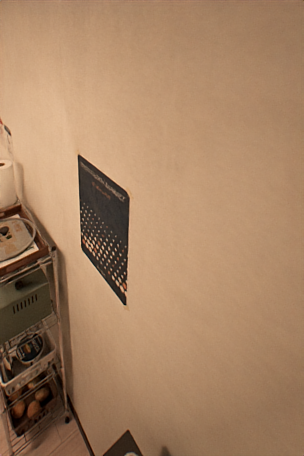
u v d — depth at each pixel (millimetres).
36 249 1220
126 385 965
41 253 1188
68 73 887
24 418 1526
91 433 1426
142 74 600
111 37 666
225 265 511
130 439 749
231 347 536
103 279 959
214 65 453
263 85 395
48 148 1167
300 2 340
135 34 595
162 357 744
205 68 468
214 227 516
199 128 502
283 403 464
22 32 1164
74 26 801
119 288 871
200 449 680
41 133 1204
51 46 955
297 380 436
